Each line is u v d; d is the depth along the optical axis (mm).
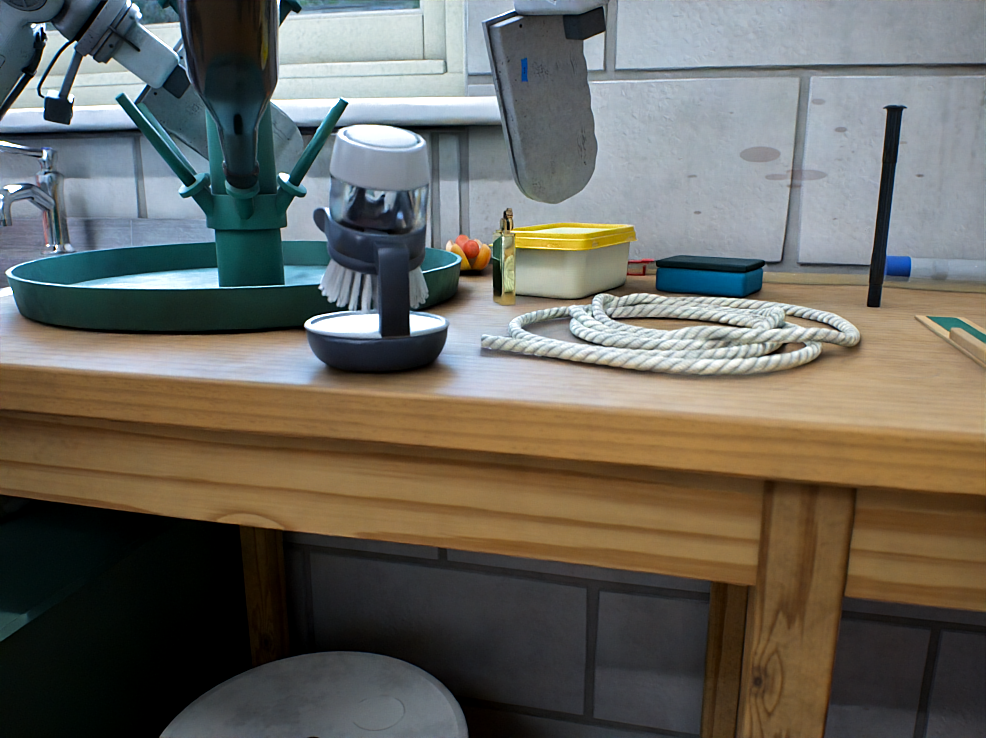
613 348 475
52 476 518
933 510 389
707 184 942
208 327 558
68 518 1052
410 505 459
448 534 457
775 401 402
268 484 479
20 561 933
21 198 1043
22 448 519
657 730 1143
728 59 904
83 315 563
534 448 405
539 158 703
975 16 835
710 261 751
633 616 1104
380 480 459
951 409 389
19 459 522
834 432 367
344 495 468
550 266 718
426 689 954
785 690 426
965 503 384
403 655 1213
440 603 1174
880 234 666
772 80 898
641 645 1112
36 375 471
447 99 950
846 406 394
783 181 921
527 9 633
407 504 459
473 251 864
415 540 464
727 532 417
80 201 1154
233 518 491
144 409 458
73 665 871
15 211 1187
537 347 490
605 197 974
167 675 1039
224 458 482
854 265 928
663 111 934
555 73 683
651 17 913
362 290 451
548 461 431
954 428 360
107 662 925
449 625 1180
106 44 700
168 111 811
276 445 470
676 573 429
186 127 826
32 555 948
